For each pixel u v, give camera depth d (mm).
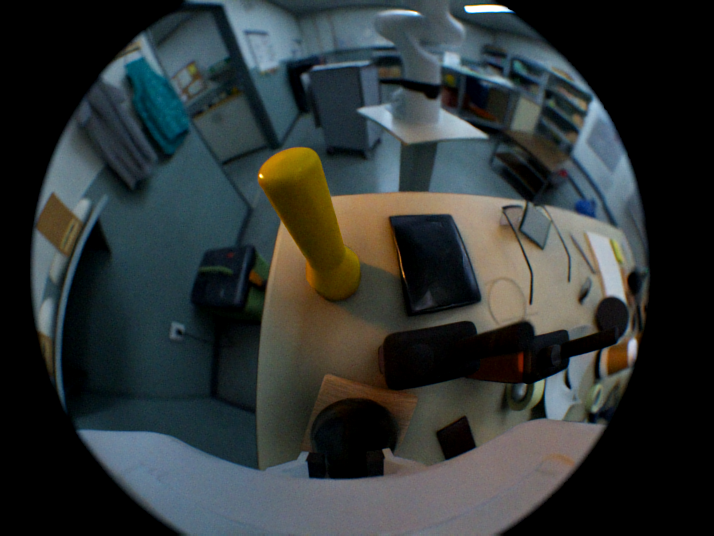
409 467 52
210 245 1015
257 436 169
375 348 204
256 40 835
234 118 1528
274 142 1861
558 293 168
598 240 150
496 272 211
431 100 368
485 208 258
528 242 217
